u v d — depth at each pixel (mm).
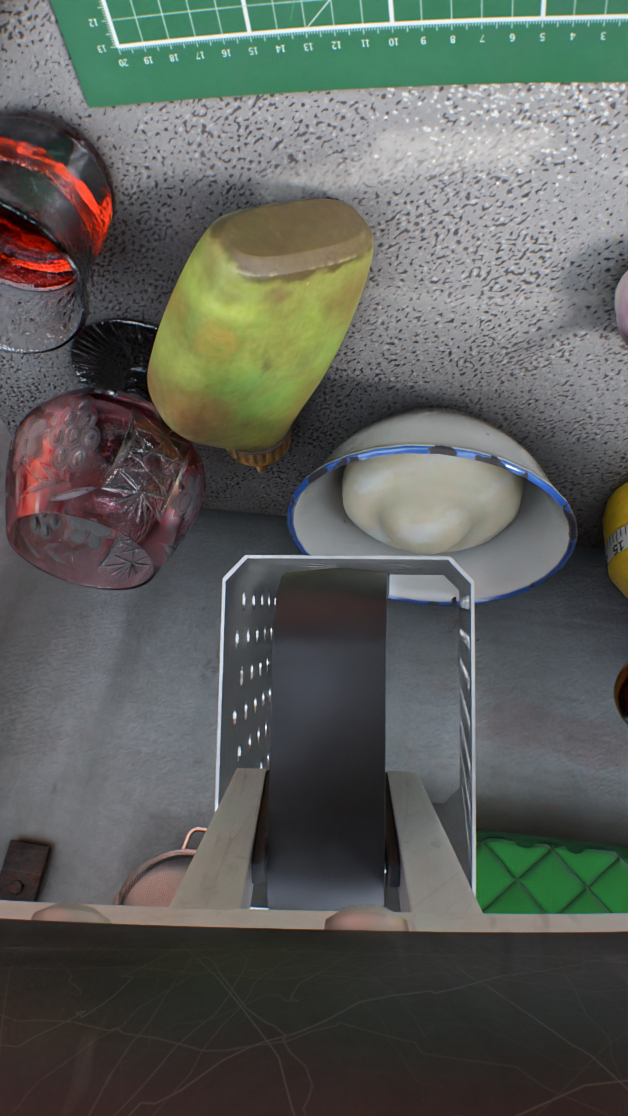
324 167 321
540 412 422
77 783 472
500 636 508
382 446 376
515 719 479
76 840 455
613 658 496
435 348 395
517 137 297
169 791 467
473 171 312
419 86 287
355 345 401
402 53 274
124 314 407
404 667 500
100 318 412
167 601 532
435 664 500
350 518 463
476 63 273
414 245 346
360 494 432
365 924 53
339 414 447
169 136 319
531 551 455
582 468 455
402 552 497
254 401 360
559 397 411
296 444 476
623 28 254
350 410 443
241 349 321
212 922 77
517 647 503
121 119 315
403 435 383
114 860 449
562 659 498
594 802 453
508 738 474
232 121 310
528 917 78
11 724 493
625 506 448
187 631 520
